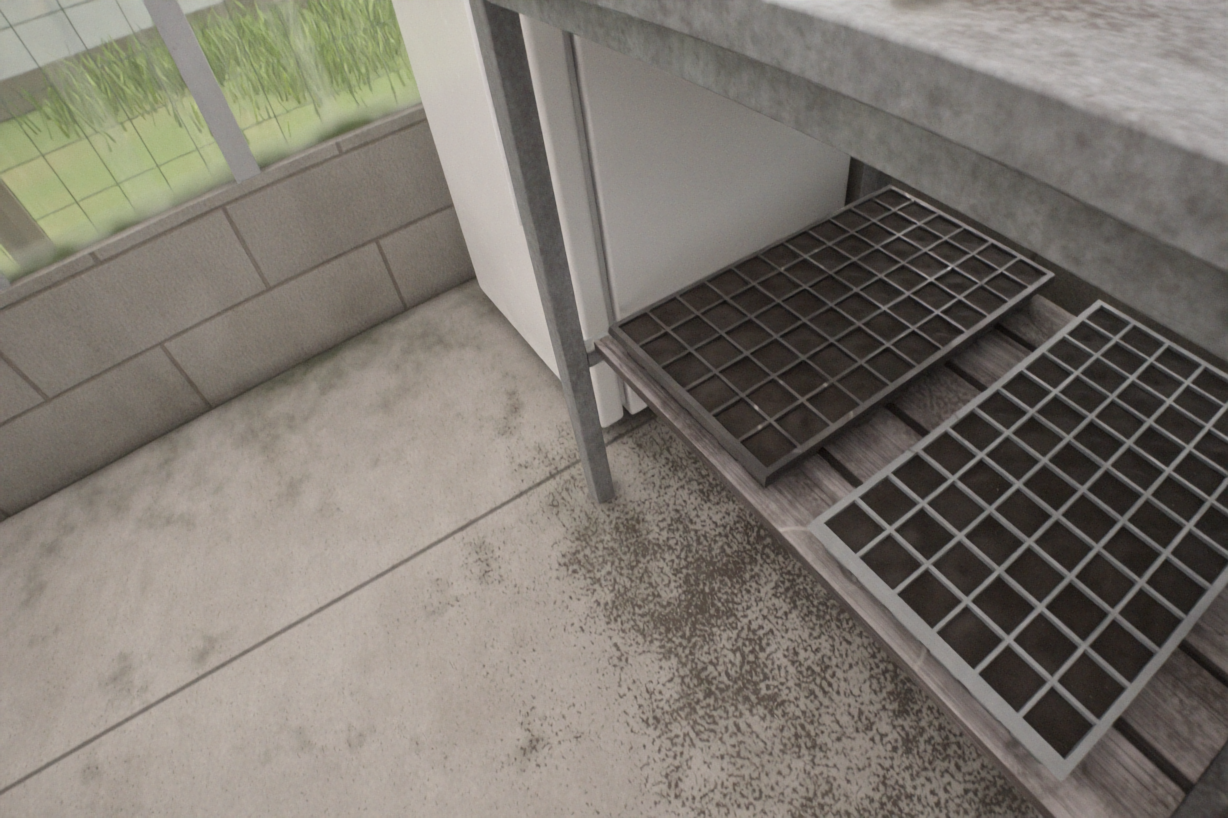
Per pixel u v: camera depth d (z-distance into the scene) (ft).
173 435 4.516
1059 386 2.259
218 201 3.841
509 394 4.406
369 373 4.707
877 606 1.970
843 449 2.381
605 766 2.802
